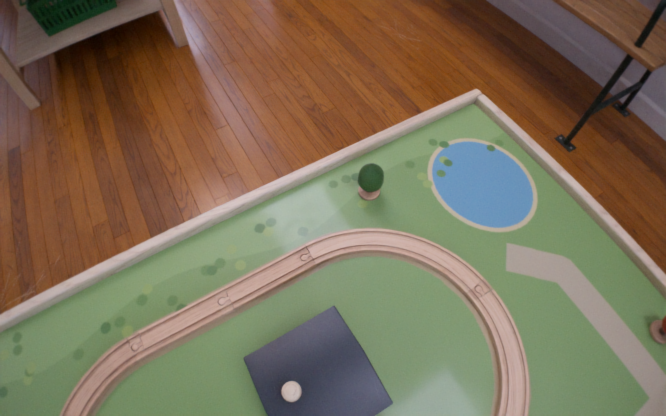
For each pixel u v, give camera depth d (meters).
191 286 0.574
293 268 0.578
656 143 1.348
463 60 1.569
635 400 0.481
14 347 0.515
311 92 1.457
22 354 0.511
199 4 1.806
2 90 1.511
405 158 0.706
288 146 1.315
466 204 0.653
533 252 0.606
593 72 1.517
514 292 0.571
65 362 0.509
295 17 1.728
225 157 1.289
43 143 1.333
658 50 0.953
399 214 0.642
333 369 0.422
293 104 1.423
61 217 1.163
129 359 0.507
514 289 0.573
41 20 1.337
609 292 0.568
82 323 0.540
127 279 0.579
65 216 1.165
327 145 1.318
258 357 0.444
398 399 0.494
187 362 0.516
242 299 0.555
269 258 0.599
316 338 0.451
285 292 0.570
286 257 0.590
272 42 1.625
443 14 1.754
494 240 0.617
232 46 1.613
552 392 0.494
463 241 0.616
